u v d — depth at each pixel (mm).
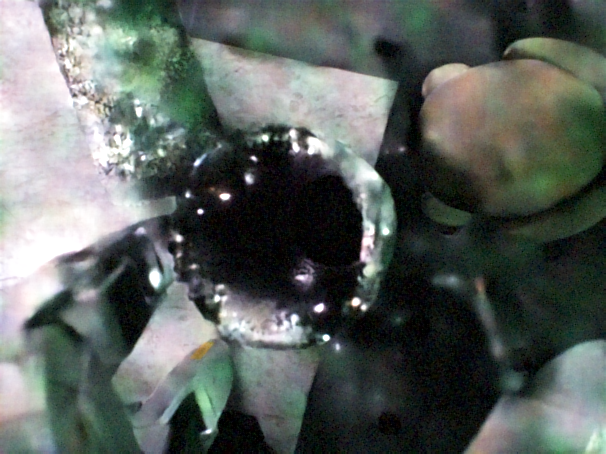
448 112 191
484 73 188
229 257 149
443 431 228
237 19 241
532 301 215
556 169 180
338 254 233
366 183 110
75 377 70
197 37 246
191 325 254
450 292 223
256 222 185
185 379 158
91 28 189
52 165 270
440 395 227
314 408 242
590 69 194
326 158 114
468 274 221
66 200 269
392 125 225
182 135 192
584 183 185
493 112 183
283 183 197
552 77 181
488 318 220
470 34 215
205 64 244
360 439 238
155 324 260
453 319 224
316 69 230
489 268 218
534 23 208
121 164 191
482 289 220
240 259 157
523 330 216
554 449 66
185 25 248
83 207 266
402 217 227
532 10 208
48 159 270
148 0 198
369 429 236
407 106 223
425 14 219
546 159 179
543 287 213
